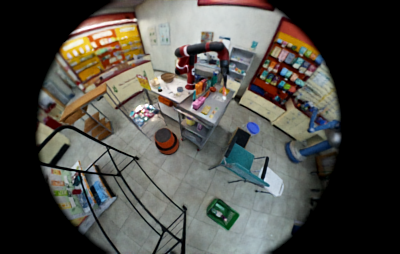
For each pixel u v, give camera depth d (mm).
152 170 1298
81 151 1342
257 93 1666
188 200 1057
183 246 290
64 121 739
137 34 2294
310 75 803
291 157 1274
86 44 1258
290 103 1351
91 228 568
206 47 464
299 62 765
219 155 1468
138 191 1085
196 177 1259
